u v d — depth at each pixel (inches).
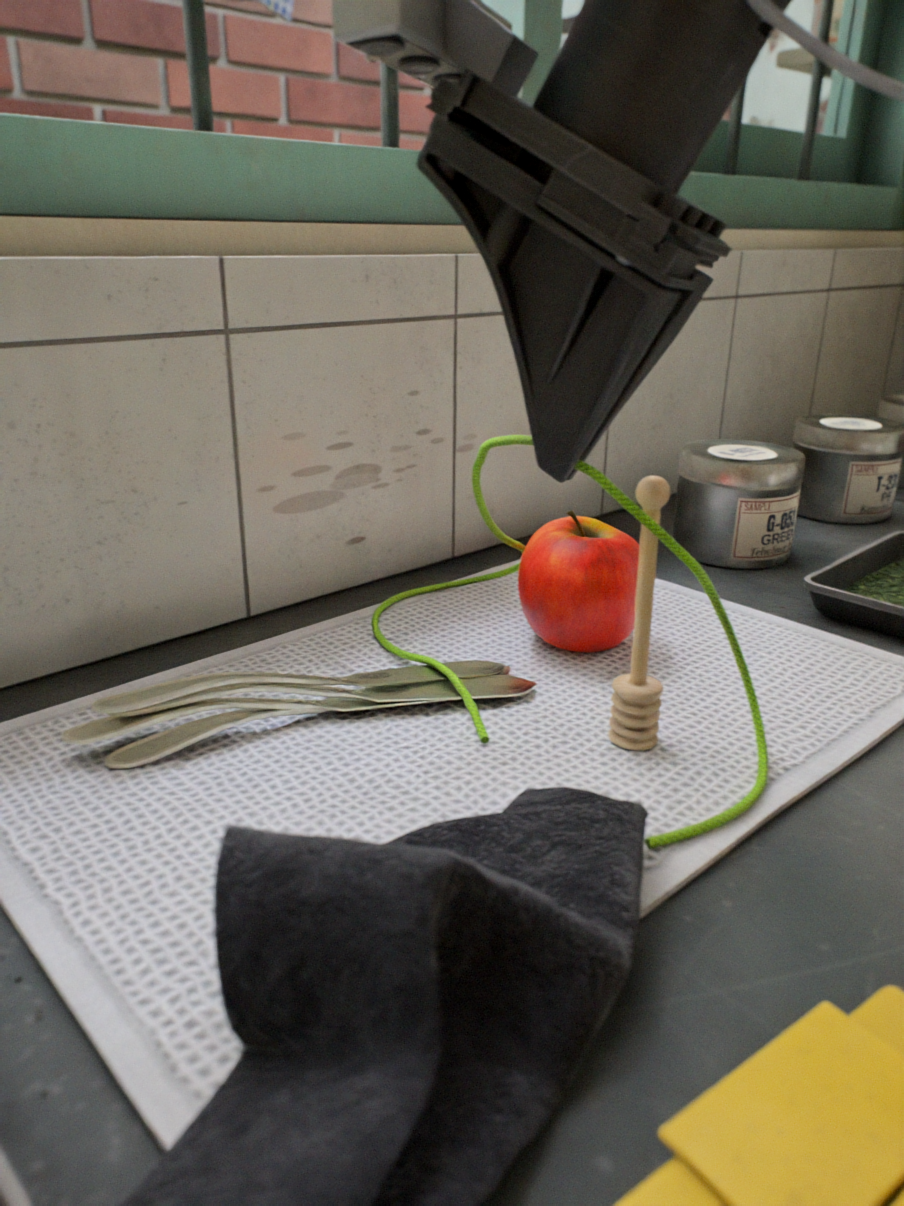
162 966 10.30
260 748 14.65
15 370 15.27
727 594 21.49
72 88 61.46
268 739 14.91
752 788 13.50
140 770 13.99
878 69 41.31
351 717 15.58
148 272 16.29
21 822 12.76
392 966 8.21
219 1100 8.28
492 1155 7.93
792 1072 8.17
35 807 13.11
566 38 11.63
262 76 69.75
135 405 16.79
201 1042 9.35
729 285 28.35
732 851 12.55
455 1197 7.51
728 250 12.63
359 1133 7.41
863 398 36.69
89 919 10.99
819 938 11.03
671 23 10.69
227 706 14.81
